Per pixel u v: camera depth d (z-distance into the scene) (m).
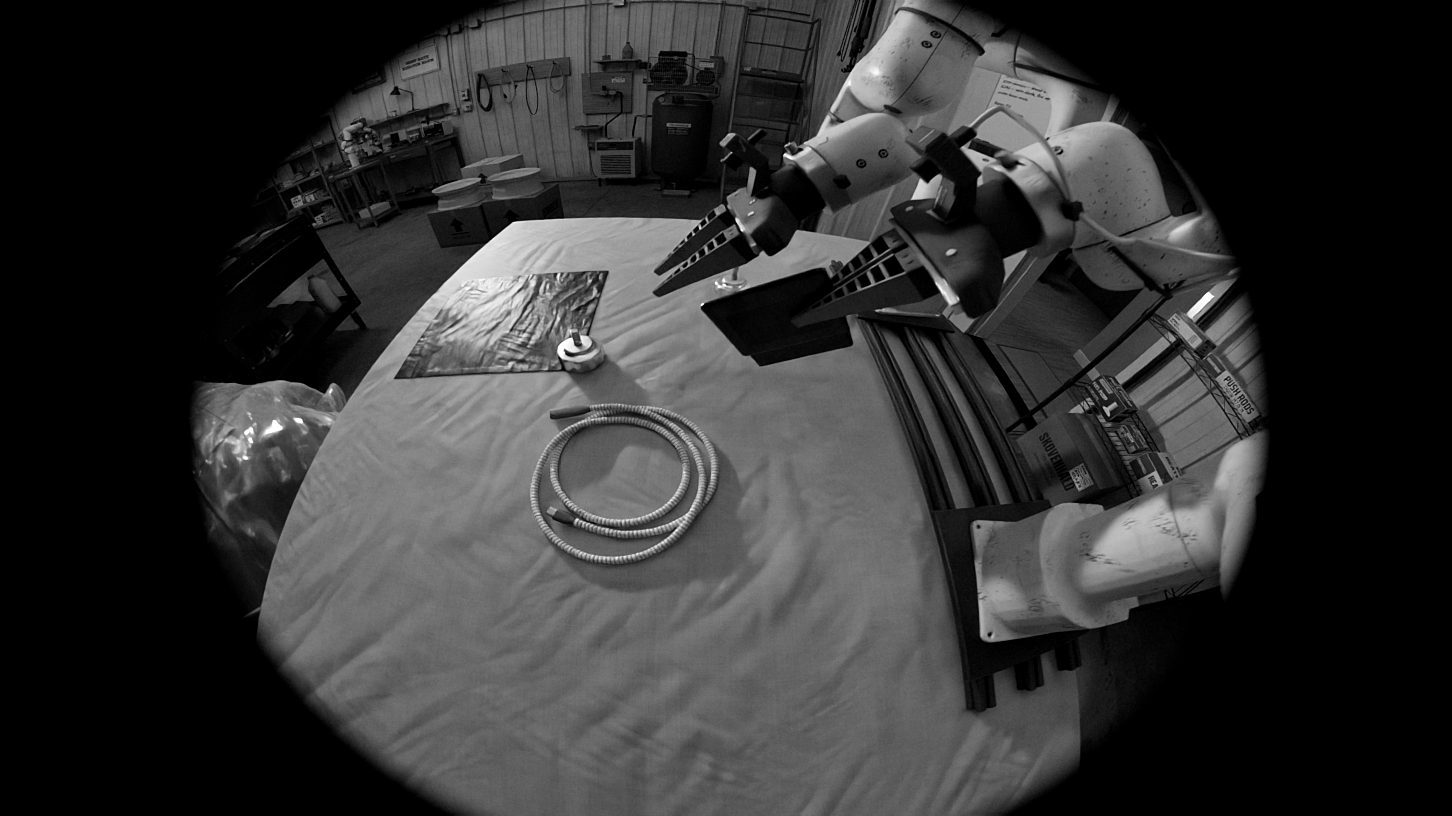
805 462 0.340
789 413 0.376
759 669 0.218
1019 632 0.211
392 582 0.210
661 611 0.240
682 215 2.770
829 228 2.268
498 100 2.352
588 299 0.468
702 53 2.197
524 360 0.383
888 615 0.251
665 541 0.269
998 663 0.200
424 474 0.278
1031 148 0.119
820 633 0.239
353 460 0.270
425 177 2.993
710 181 3.642
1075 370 2.093
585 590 0.242
